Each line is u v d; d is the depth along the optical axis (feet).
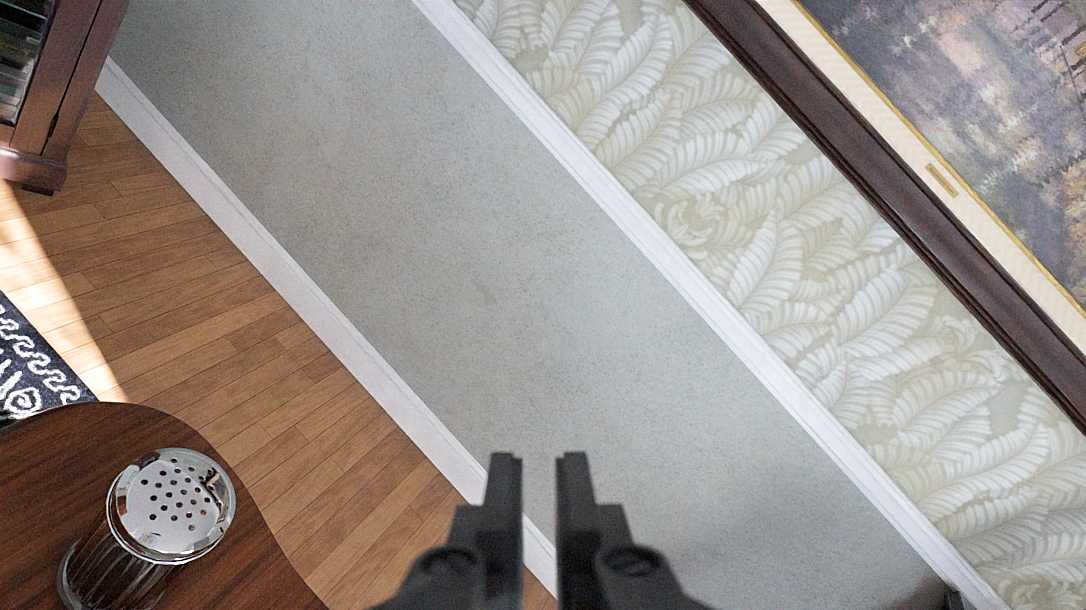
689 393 5.038
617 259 4.905
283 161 5.757
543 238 5.073
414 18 4.885
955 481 4.515
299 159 5.686
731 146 4.354
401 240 5.565
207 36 5.628
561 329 5.271
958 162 3.871
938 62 3.751
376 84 5.178
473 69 4.843
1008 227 3.875
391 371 6.048
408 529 5.570
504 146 4.948
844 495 4.842
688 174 4.515
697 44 4.232
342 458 5.569
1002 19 3.584
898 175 3.960
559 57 4.583
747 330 4.649
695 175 4.500
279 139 5.697
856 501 4.823
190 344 5.283
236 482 2.081
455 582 0.341
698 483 5.261
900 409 4.496
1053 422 4.174
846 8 3.831
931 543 4.677
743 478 5.101
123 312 5.074
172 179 6.210
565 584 0.388
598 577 0.345
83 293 4.956
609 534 0.426
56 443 1.816
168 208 5.971
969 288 3.959
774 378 4.721
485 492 0.428
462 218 5.280
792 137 4.202
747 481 5.096
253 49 5.498
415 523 5.653
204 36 5.640
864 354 4.468
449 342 5.723
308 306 6.133
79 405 1.916
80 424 1.885
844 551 4.985
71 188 5.437
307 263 6.030
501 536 0.379
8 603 1.547
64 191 5.378
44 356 4.485
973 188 3.885
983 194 3.876
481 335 5.575
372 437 5.910
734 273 4.617
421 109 5.104
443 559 0.376
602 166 4.685
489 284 5.384
